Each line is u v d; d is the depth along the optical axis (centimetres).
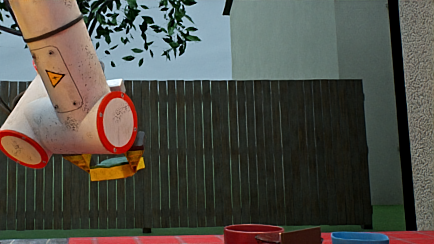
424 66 188.7
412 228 616.9
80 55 70.8
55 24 69.0
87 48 71.7
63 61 70.2
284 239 60.8
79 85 71.3
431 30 184.8
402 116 635.8
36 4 68.1
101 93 73.0
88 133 72.1
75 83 71.1
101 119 71.4
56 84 71.4
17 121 78.8
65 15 69.4
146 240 131.9
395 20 649.6
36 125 77.5
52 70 70.8
